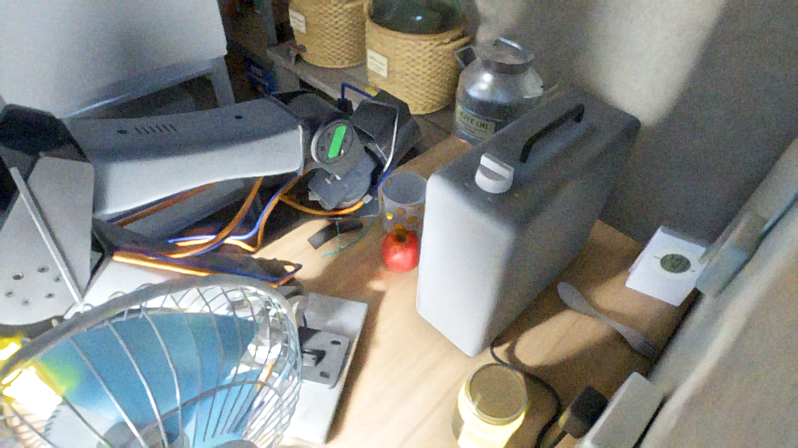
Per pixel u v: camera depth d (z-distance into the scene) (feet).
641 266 2.281
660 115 4.262
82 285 1.031
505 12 4.881
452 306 1.907
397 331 2.169
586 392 1.314
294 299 1.688
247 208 1.421
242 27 7.246
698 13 3.627
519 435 1.858
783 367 0.619
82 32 3.719
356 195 1.635
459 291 1.808
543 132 1.643
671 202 4.618
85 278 1.028
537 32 4.735
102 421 1.028
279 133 1.245
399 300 2.291
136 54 4.114
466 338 1.960
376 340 2.131
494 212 1.475
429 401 1.941
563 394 1.987
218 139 1.133
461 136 4.379
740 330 1.003
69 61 3.766
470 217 1.523
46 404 0.863
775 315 0.826
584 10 4.274
